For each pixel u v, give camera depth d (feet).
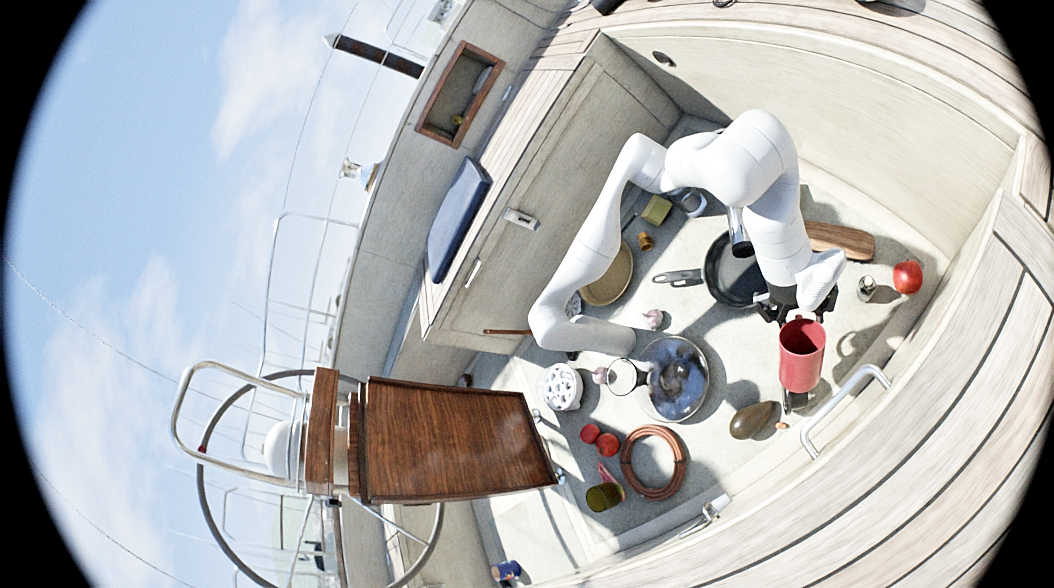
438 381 5.595
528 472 2.668
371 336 5.271
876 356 1.101
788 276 0.927
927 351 0.349
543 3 2.897
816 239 1.500
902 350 0.819
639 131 2.830
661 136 2.936
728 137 0.724
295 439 1.903
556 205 3.113
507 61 3.327
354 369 5.542
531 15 2.982
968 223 0.418
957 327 0.263
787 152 0.657
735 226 1.900
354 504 4.145
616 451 2.501
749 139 0.677
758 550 0.556
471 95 4.059
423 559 2.246
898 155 0.721
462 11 2.776
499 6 2.829
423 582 2.884
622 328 2.726
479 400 3.118
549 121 2.462
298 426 2.032
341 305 4.718
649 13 1.542
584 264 1.973
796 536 0.486
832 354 1.368
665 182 1.586
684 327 2.400
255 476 1.367
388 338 5.405
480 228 2.956
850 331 1.291
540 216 3.137
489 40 3.100
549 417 3.470
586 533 2.526
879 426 0.416
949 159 0.382
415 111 3.448
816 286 0.810
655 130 2.869
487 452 2.636
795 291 0.966
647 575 0.801
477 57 3.466
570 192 3.065
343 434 2.256
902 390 0.386
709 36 1.251
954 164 0.365
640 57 2.163
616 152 2.919
